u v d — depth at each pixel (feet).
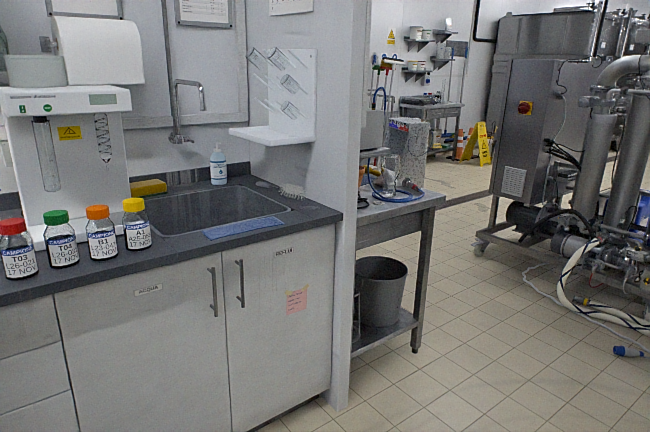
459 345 7.759
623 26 21.593
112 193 4.718
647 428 6.067
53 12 4.883
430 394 6.604
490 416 6.217
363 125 5.070
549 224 11.058
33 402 3.834
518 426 6.056
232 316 4.848
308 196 5.810
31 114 3.730
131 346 4.223
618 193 9.385
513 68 10.373
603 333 8.193
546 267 10.799
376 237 6.278
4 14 4.667
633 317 8.513
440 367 7.191
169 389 4.610
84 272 3.697
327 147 5.301
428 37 19.940
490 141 21.990
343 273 5.532
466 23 22.094
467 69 22.994
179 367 4.612
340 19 4.721
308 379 5.881
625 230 9.537
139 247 4.080
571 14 20.245
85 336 3.931
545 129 10.169
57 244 3.658
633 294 9.611
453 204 15.477
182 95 6.016
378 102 19.932
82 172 4.488
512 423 6.104
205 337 4.708
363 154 5.395
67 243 3.702
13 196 5.107
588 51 20.042
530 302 9.203
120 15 5.278
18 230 3.450
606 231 9.375
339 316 5.749
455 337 7.982
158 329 4.347
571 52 20.525
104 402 4.210
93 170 4.545
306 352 5.717
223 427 5.202
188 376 4.710
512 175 10.831
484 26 23.006
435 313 8.729
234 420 5.277
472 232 12.920
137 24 5.452
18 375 3.681
